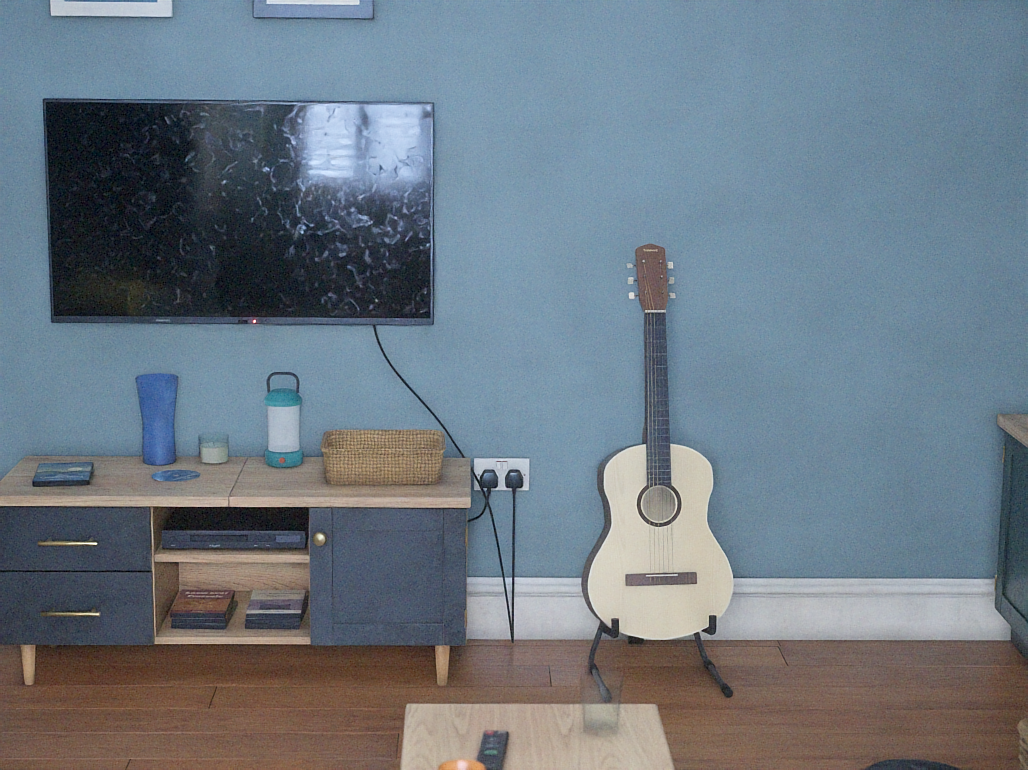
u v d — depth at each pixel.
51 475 4.533
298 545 4.518
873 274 4.781
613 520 4.561
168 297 4.655
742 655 4.829
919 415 4.857
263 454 4.835
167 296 4.654
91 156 4.581
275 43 4.629
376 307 4.673
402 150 4.597
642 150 4.704
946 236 4.766
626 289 4.773
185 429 4.817
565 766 3.039
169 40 4.621
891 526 4.915
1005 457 4.844
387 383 4.806
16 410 4.796
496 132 4.686
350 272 4.654
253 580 4.869
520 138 4.690
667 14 4.639
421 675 4.655
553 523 4.891
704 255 4.760
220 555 4.477
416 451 4.504
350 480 4.522
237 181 4.602
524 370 4.808
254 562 4.859
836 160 4.721
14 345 4.762
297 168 4.599
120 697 4.484
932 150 4.722
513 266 4.754
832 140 4.711
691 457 4.592
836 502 4.898
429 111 4.580
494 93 4.667
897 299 4.795
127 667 4.689
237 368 4.788
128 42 4.620
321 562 4.455
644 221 4.740
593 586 4.549
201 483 4.528
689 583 4.572
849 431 4.861
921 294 4.794
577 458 4.858
